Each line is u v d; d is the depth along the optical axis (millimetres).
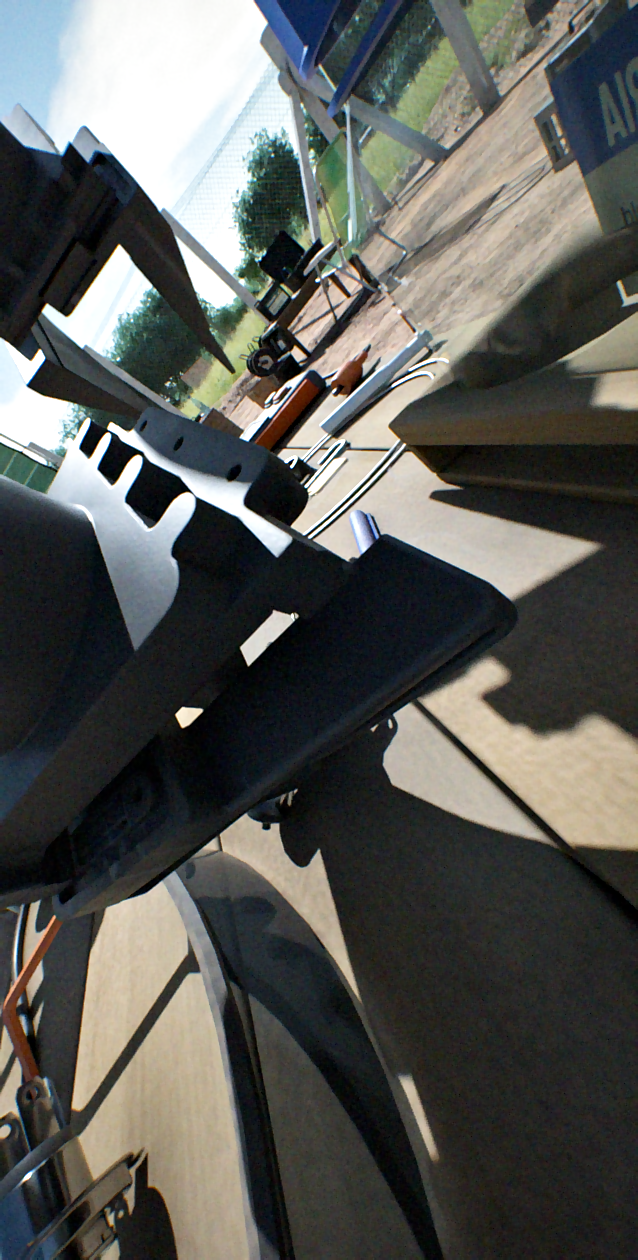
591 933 75
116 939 187
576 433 97
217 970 85
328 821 133
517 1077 73
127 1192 116
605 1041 68
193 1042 127
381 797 124
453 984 87
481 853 96
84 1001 180
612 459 117
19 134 153
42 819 55
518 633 118
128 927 185
